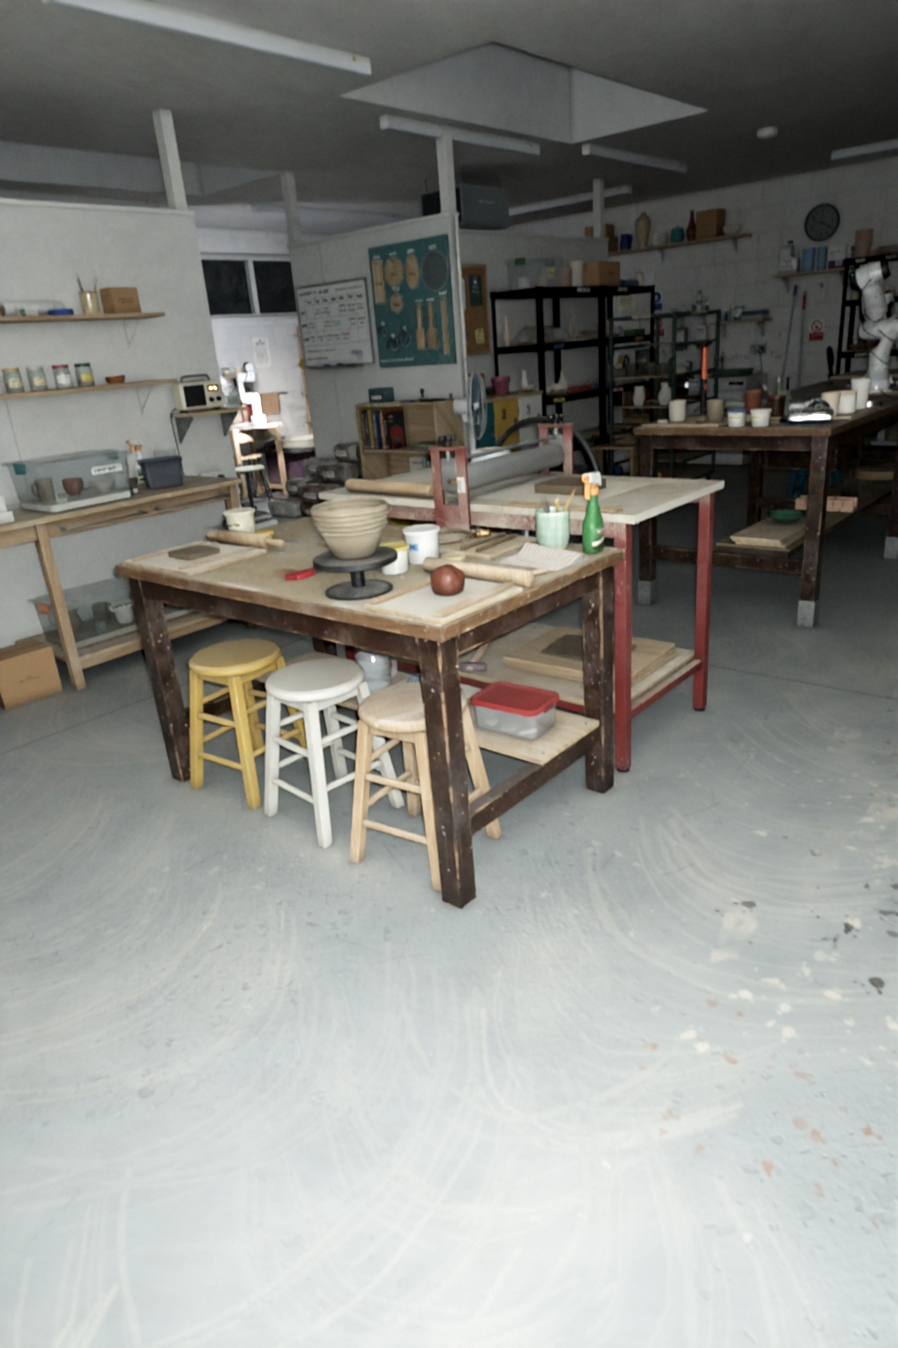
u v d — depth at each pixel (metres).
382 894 2.298
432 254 5.430
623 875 2.297
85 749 3.324
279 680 2.543
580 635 3.290
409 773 2.571
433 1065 1.740
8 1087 1.769
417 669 3.317
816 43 4.138
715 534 5.904
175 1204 1.494
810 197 7.920
